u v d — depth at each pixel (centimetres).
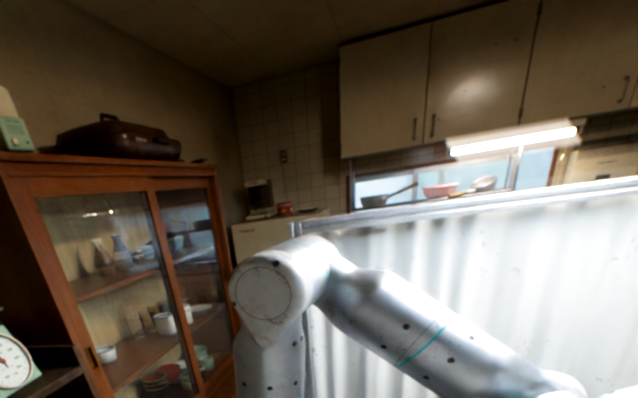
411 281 122.5
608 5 182.1
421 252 118.4
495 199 101.1
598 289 111.2
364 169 275.7
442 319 47.8
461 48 204.2
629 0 179.5
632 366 120.1
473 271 116.7
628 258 104.9
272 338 50.0
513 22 193.8
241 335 53.5
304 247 49.2
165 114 198.5
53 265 92.4
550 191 97.2
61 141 122.9
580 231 104.0
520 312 119.2
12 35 118.3
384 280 48.4
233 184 286.8
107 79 157.8
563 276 110.6
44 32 128.9
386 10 185.5
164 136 139.9
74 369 84.9
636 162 223.1
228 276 197.1
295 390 57.3
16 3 119.1
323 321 139.4
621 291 109.1
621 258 105.9
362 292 48.8
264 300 46.6
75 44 141.5
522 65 201.0
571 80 198.8
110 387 113.4
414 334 48.0
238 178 295.6
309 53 228.2
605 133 230.0
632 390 38.9
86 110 147.8
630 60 189.4
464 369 47.7
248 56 217.5
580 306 114.2
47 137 131.7
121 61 165.3
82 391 91.0
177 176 146.9
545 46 195.1
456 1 187.8
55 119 134.5
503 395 49.0
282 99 267.4
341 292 51.2
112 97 161.0
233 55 212.5
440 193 249.9
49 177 90.3
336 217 113.7
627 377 122.2
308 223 116.7
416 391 145.4
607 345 117.2
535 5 188.7
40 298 93.4
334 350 143.5
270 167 292.8
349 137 239.7
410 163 265.9
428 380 50.8
